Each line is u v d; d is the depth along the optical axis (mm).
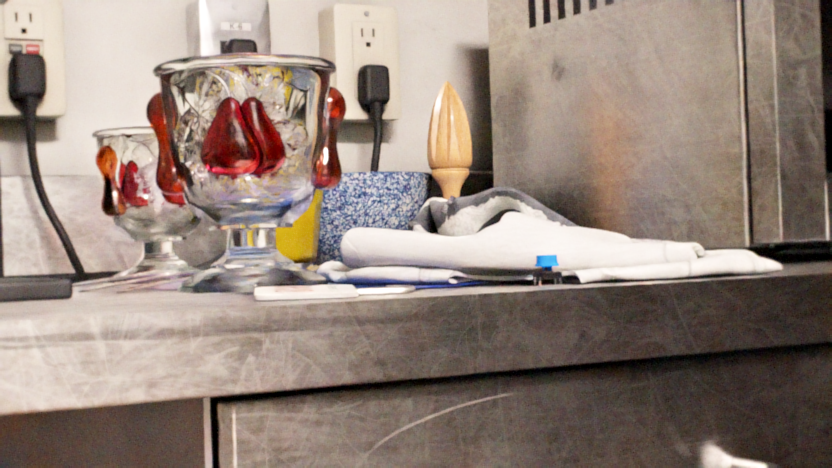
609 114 1134
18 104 1190
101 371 554
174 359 568
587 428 682
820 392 756
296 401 609
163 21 1295
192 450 625
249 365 584
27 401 540
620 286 677
